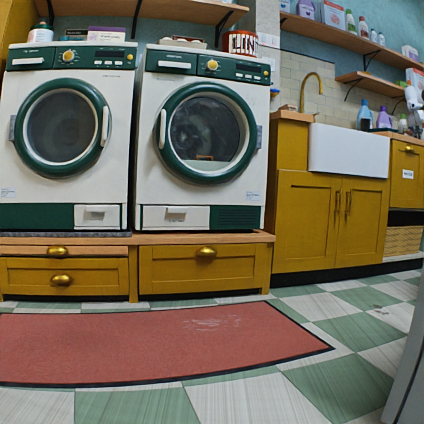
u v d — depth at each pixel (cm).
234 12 179.5
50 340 103.5
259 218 165.0
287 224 167.3
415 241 211.1
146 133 143.1
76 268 136.4
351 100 241.3
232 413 76.3
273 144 165.9
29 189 130.8
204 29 201.1
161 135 135.9
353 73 213.4
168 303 151.1
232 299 160.2
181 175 146.9
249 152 153.2
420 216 269.2
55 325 115.4
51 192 134.1
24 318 116.5
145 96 140.5
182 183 151.0
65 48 125.0
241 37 151.0
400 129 233.2
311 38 225.0
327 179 171.1
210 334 121.3
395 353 102.8
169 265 149.5
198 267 153.7
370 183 180.9
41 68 123.5
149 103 141.5
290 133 163.3
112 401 77.1
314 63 227.5
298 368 98.6
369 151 175.0
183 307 147.5
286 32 218.4
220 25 199.9
